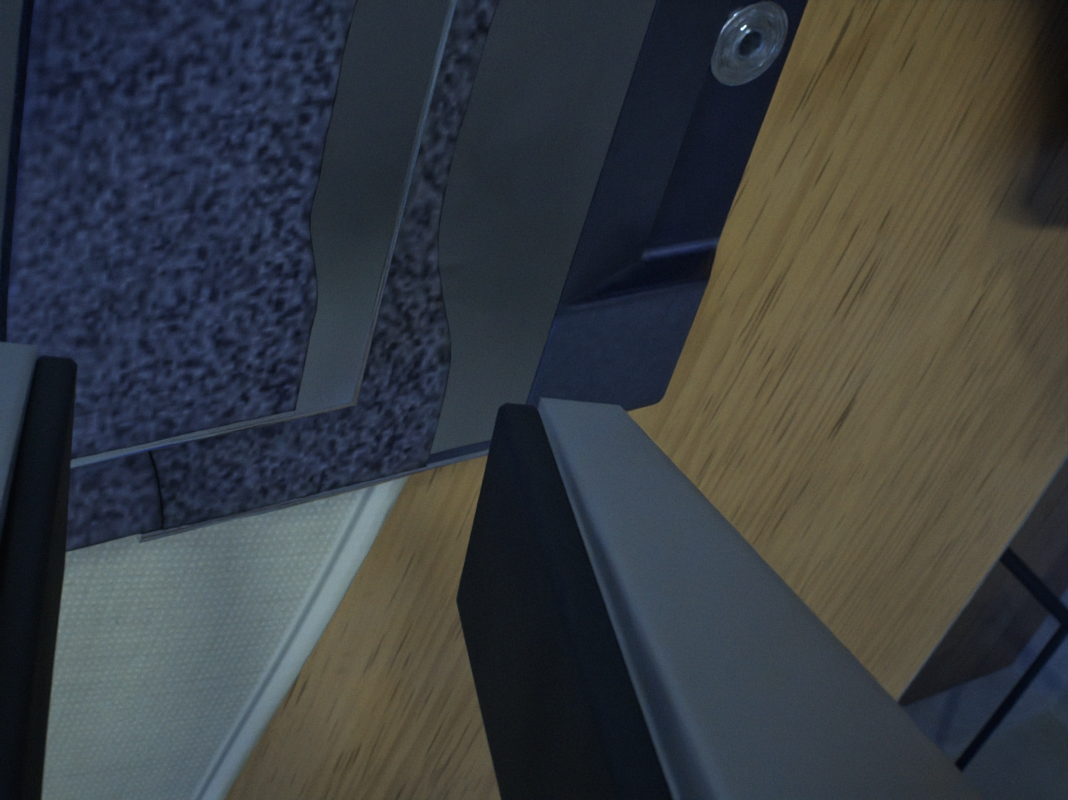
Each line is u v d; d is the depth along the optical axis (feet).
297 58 0.389
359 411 0.552
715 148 0.613
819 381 0.945
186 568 0.716
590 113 0.525
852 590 1.186
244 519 0.717
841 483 1.053
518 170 0.524
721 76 0.584
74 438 0.429
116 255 0.397
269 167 0.407
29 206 0.370
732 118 0.607
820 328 0.906
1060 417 1.210
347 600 0.815
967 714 9.344
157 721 0.780
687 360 0.849
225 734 0.823
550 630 0.210
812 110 0.768
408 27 0.410
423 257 0.519
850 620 1.224
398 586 0.833
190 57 0.370
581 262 0.577
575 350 0.606
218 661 0.776
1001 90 0.854
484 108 0.496
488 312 0.563
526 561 0.225
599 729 0.185
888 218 0.872
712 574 0.210
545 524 0.222
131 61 0.361
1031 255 1.002
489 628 0.243
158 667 0.752
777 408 0.937
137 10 0.352
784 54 0.599
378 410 0.557
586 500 0.223
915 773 0.174
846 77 0.766
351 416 0.551
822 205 0.826
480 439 0.609
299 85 0.396
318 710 0.869
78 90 0.357
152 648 0.739
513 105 0.502
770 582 0.211
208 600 0.740
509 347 0.582
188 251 0.410
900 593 1.249
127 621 0.716
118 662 0.731
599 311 0.599
